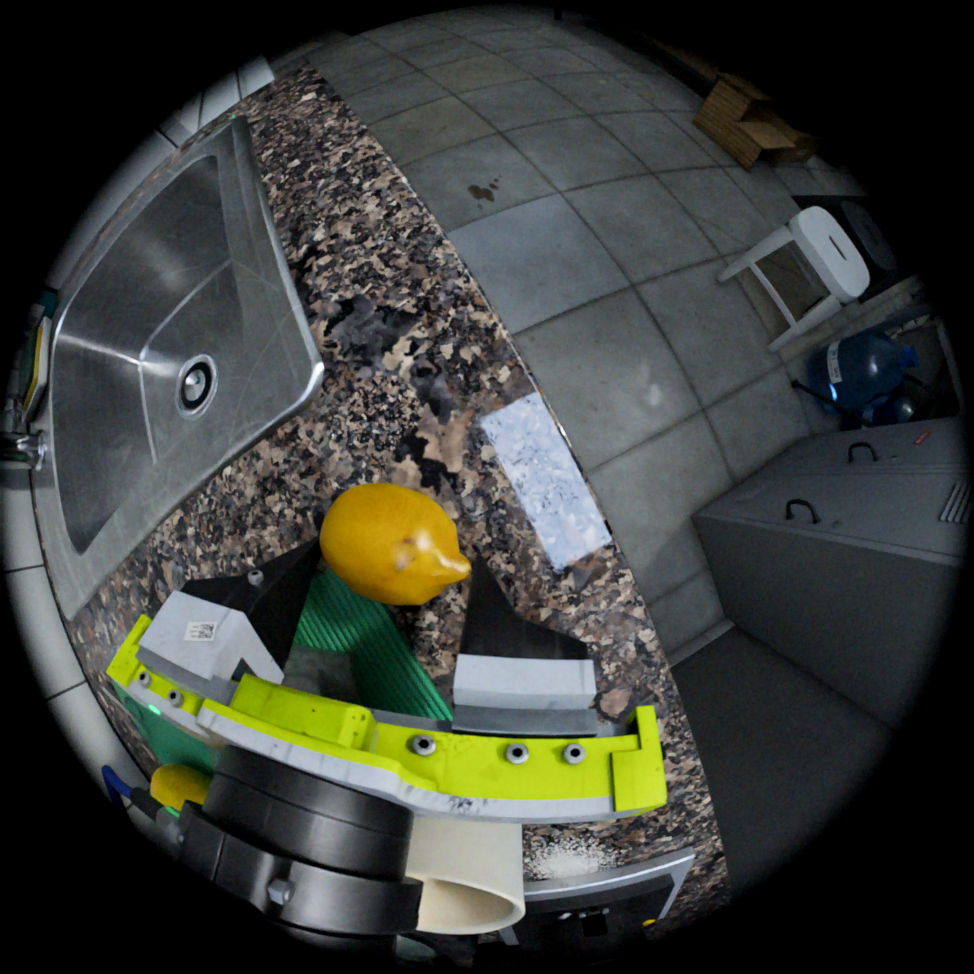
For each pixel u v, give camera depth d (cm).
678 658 97.8
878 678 31.4
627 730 8.9
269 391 17.7
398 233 17.5
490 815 6.5
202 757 18.7
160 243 25.0
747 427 100.8
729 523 79.7
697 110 95.7
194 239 28.4
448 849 9.4
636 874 16.0
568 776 7.4
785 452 98.3
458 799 6.9
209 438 18.0
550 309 103.5
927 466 31.9
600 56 97.0
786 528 57.6
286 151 17.8
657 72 95.4
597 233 101.9
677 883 15.8
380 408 17.7
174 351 36.3
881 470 45.1
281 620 12.3
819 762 33.9
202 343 36.0
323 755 5.9
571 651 10.0
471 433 17.5
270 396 17.7
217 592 10.7
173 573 18.7
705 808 17.1
